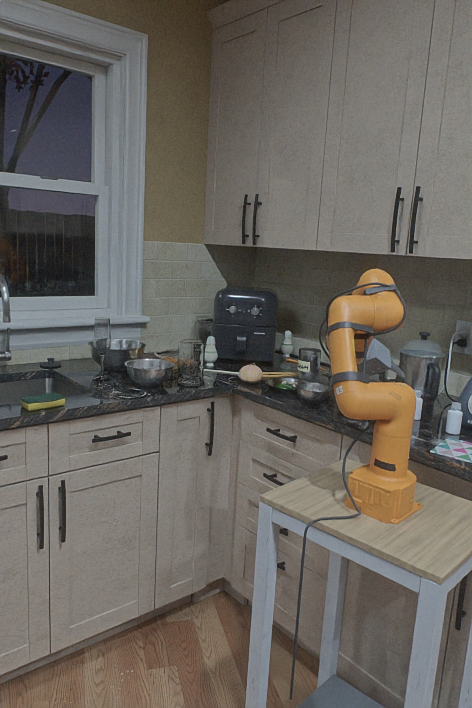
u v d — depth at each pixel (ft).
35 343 7.064
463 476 4.419
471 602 4.544
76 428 5.490
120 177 7.457
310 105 6.645
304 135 6.756
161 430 6.144
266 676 4.488
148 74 7.403
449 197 5.399
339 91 6.269
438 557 3.471
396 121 5.775
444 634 4.761
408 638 5.081
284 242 7.128
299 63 6.723
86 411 5.432
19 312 6.999
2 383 6.502
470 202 5.243
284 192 7.092
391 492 3.812
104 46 6.936
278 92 7.030
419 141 5.567
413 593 4.999
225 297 7.503
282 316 8.778
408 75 5.599
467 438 5.110
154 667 6.178
